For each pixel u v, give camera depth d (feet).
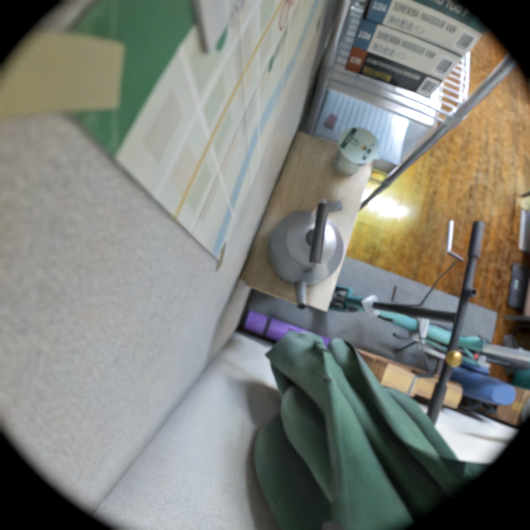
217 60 0.430
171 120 0.370
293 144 2.452
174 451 1.032
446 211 5.712
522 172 5.928
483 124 6.157
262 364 3.235
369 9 1.398
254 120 0.823
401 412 0.881
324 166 2.413
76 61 0.190
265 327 4.882
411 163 2.543
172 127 0.380
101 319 0.384
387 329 5.240
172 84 0.337
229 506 0.825
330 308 3.896
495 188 5.832
